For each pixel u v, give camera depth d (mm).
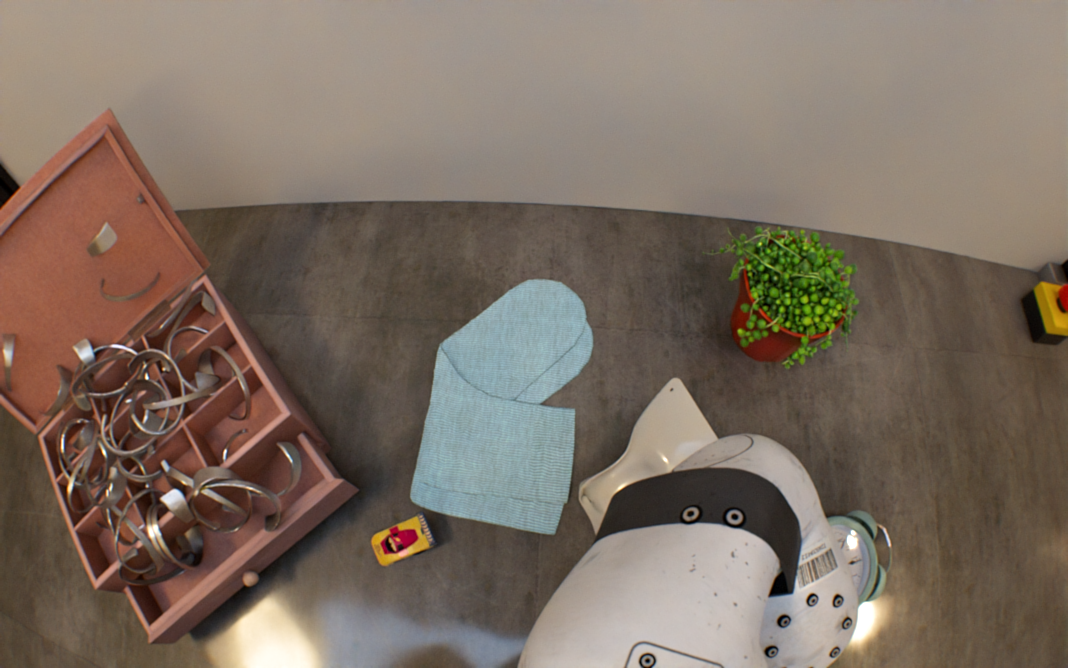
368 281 567
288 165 549
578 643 145
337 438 500
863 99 418
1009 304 576
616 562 175
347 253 581
